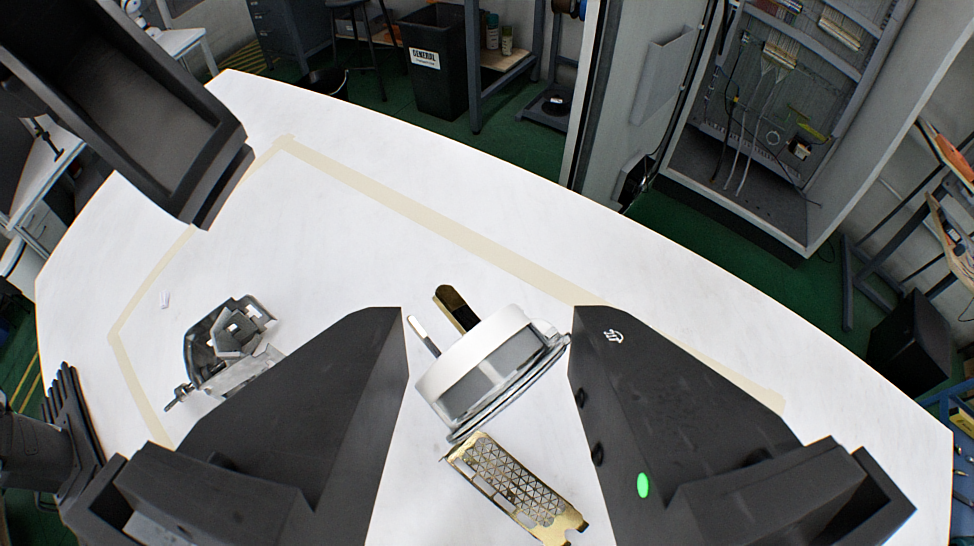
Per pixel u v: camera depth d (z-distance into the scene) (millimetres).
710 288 348
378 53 2229
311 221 396
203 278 354
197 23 2081
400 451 270
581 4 1222
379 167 440
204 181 62
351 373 76
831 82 933
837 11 694
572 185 752
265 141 485
